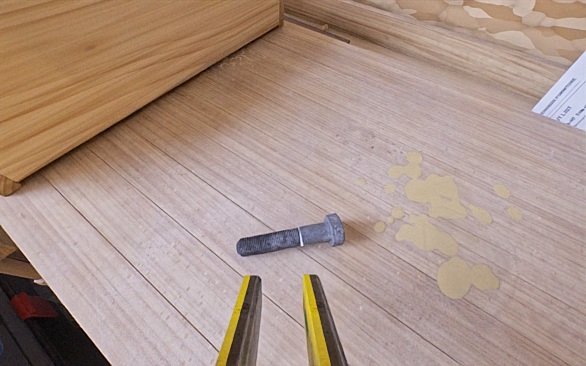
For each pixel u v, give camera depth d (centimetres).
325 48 35.9
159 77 25.1
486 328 15.4
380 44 49.0
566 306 16.4
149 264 16.6
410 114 27.8
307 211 19.7
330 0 48.8
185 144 23.3
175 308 15.2
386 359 14.2
